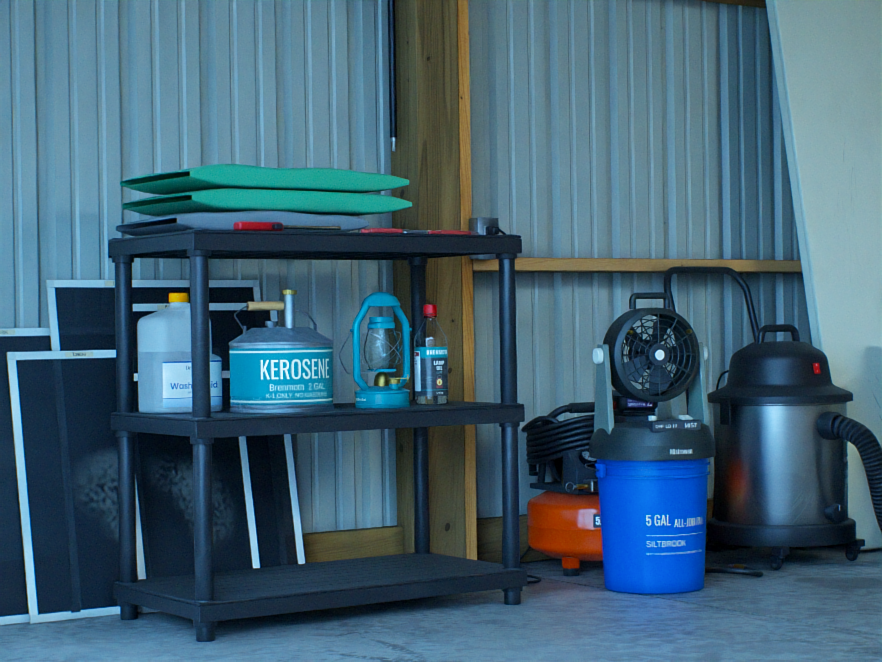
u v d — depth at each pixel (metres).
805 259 5.700
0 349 4.598
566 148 5.610
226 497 4.810
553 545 5.172
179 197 4.601
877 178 5.907
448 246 4.542
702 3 5.927
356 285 5.214
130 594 4.456
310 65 5.116
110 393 4.708
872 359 5.754
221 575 4.621
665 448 4.763
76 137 4.731
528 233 5.527
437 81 5.180
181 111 4.899
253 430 4.238
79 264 4.732
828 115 5.832
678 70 5.861
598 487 4.935
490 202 5.474
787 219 6.122
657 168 5.810
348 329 5.176
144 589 4.396
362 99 5.210
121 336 4.510
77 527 4.591
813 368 5.292
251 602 4.232
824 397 5.234
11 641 4.228
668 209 5.859
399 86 5.213
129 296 4.517
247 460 4.861
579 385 5.631
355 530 5.142
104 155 4.774
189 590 4.363
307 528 5.098
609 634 4.191
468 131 5.237
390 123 5.161
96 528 4.618
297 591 4.318
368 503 5.213
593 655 3.928
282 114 5.085
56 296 4.684
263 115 5.031
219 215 4.293
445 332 5.189
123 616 4.513
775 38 5.792
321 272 5.129
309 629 4.329
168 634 4.291
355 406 4.592
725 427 5.337
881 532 5.206
